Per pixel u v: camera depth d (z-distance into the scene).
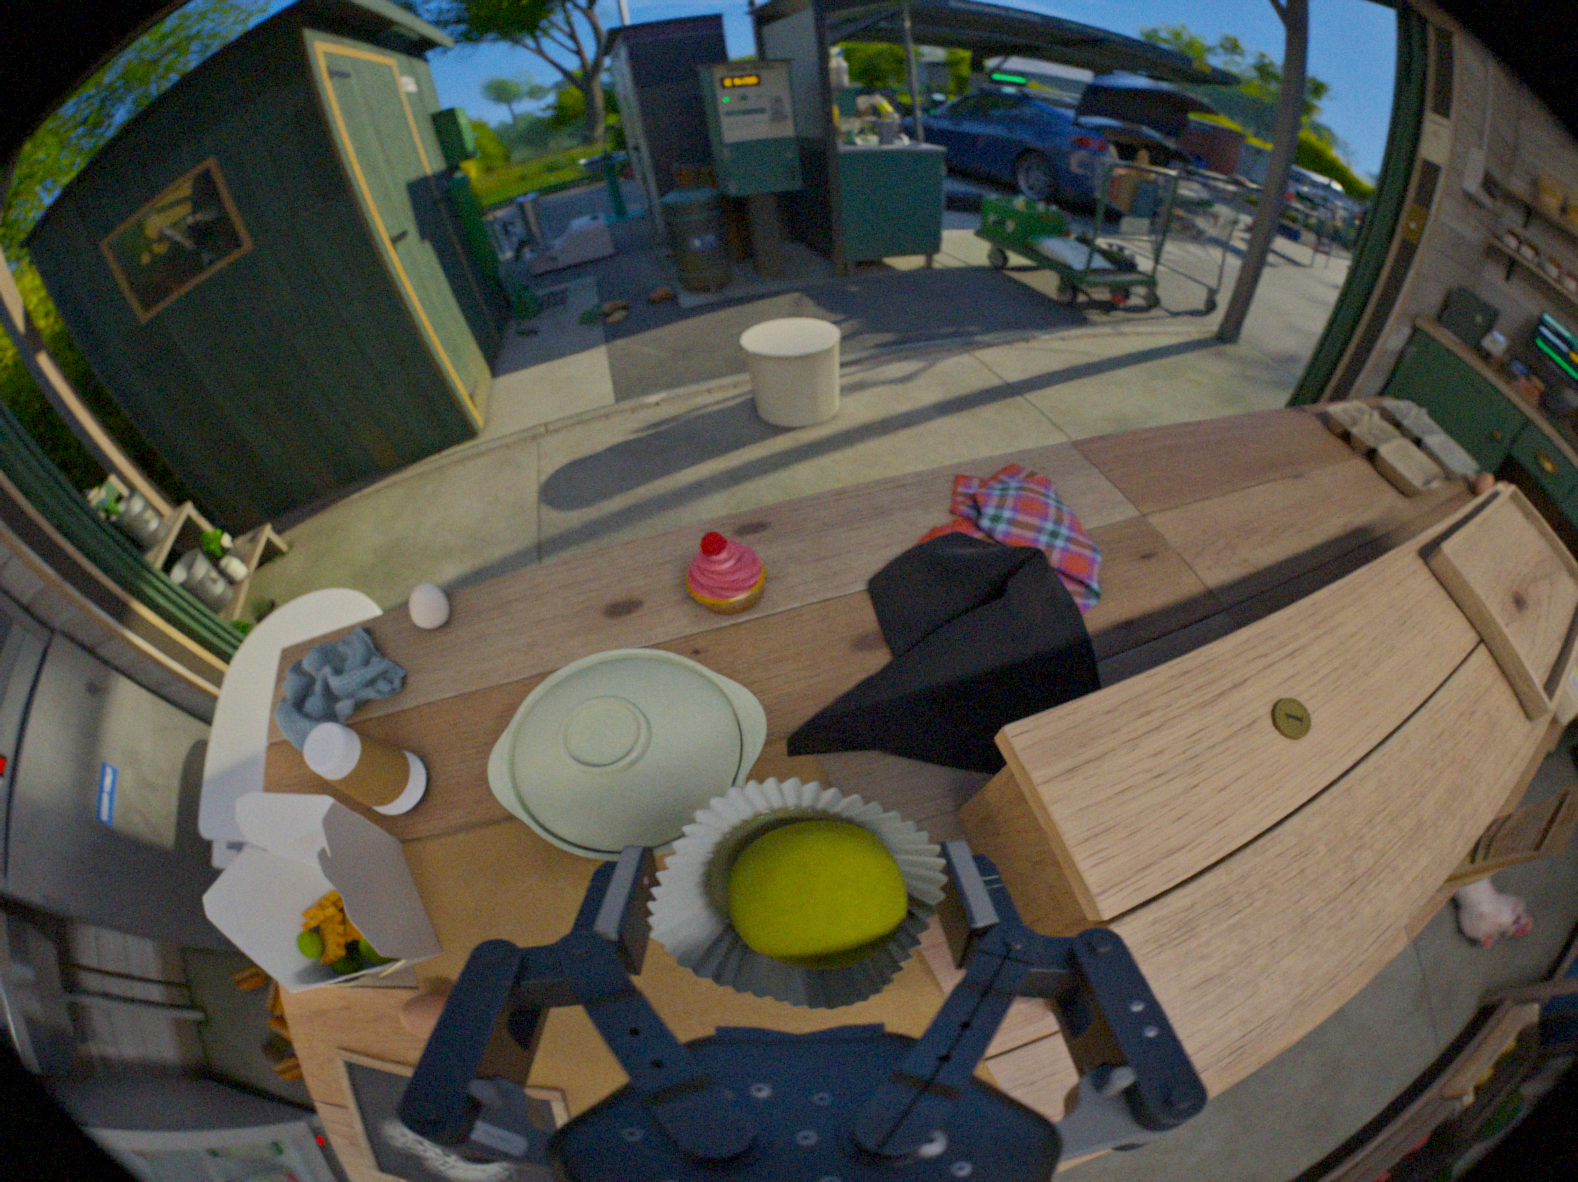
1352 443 0.589
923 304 2.556
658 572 0.521
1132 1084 0.058
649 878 0.137
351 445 1.894
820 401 1.850
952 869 0.130
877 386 2.063
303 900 0.294
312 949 0.250
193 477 1.602
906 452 1.807
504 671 0.466
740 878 0.129
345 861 0.268
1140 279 2.324
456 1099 0.053
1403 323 0.974
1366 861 0.151
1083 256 2.315
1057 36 3.984
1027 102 3.525
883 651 0.455
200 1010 0.666
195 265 1.418
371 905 0.265
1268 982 0.131
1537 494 0.912
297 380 1.545
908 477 0.576
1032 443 1.810
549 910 0.338
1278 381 2.114
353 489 2.014
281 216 0.992
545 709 0.343
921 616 0.468
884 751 0.400
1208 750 0.199
